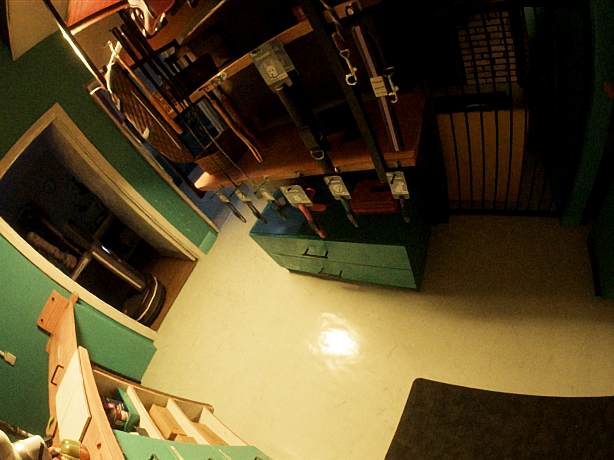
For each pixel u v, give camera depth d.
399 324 1.174
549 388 0.594
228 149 1.087
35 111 1.020
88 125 1.443
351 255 1.165
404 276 1.121
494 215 1.265
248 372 1.374
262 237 1.434
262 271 1.925
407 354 1.053
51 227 1.489
